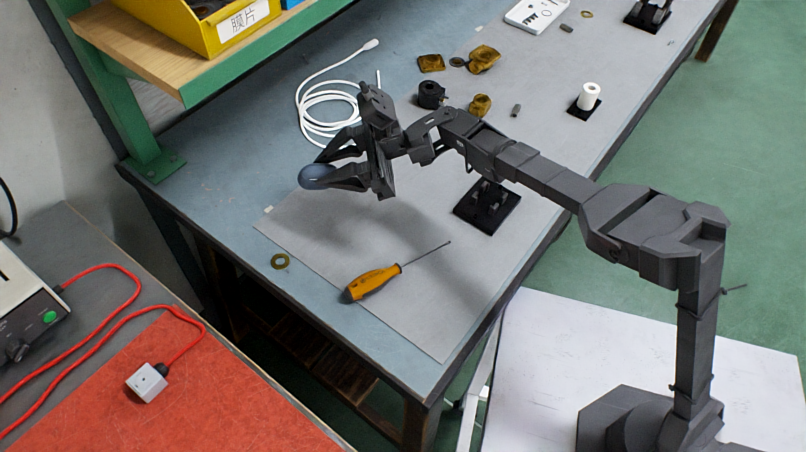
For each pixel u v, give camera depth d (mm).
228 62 675
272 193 930
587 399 823
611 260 548
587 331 891
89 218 1024
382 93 702
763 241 1872
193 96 657
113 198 1045
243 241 868
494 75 1133
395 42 1198
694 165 2082
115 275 826
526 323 897
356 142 790
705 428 643
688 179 2038
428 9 1279
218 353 752
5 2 728
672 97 2321
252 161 974
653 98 1105
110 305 795
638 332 892
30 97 819
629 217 556
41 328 746
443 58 1167
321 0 756
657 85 1130
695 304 528
